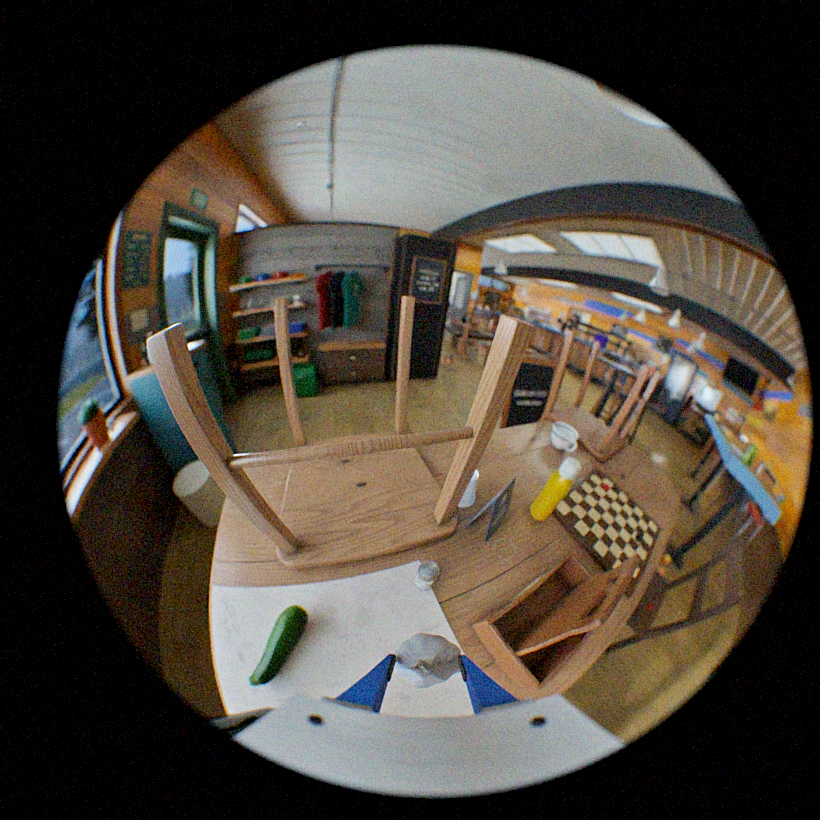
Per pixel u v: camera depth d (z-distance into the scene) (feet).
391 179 6.172
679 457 7.728
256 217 4.955
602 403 6.387
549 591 1.079
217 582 0.698
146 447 1.737
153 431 1.908
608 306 20.590
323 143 2.604
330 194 6.900
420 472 1.884
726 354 7.553
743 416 6.327
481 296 34.925
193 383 0.407
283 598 0.831
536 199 5.694
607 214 3.572
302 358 7.583
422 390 9.339
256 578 0.867
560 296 27.249
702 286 4.227
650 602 1.310
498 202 7.489
